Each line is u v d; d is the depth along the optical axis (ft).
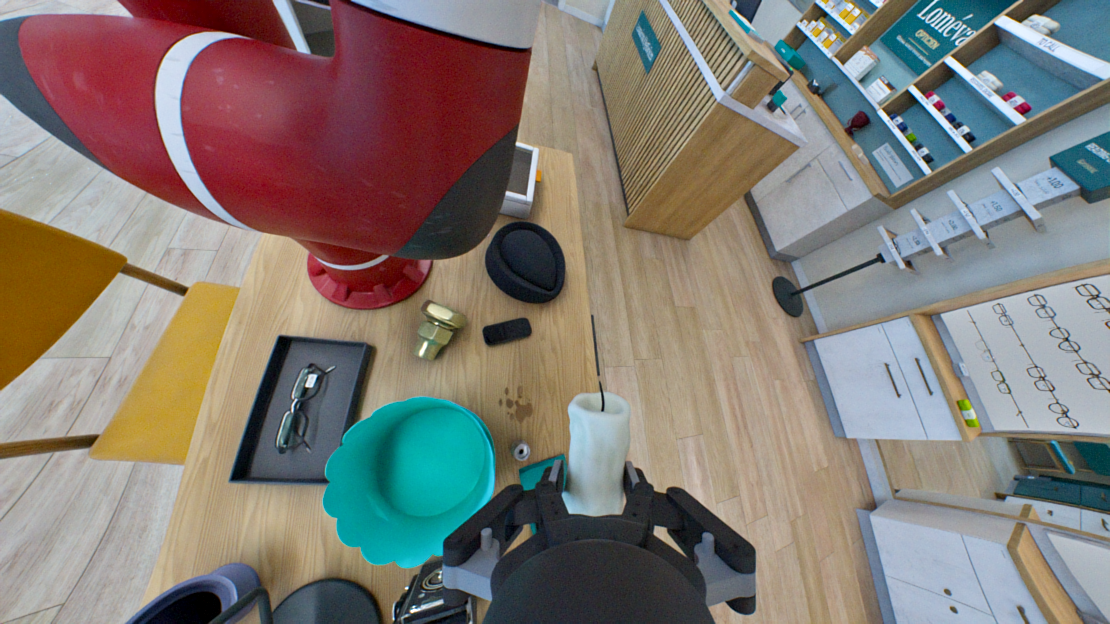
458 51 0.346
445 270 1.641
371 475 1.116
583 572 0.198
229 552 0.874
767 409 5.526
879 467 5.824
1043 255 3.702
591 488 0.536
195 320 1.690
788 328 6.874
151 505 2.073
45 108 0.319
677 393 4.834
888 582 4.625
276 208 0.468
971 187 4.502
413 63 0.342
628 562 0.210
